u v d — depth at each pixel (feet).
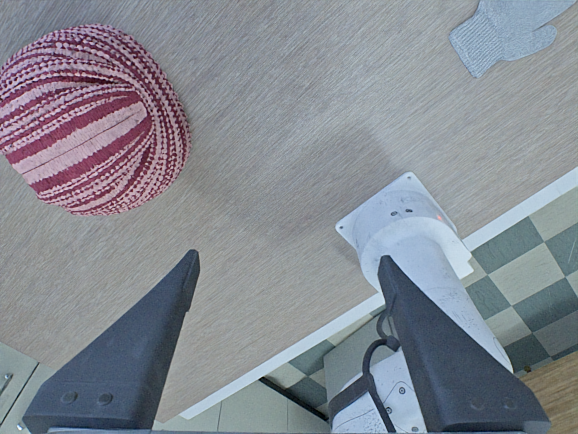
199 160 1.563
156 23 1.279
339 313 2.072
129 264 1.863
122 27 1.283
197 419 4.497
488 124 1.492
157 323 0.476
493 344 1.020
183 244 1.799
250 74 1.378
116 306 2.022
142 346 0.443
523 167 1.598
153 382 0.416
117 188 1.136
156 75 1.286
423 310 0.519
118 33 1.240
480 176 1.620
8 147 1.028
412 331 0.490
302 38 1.314
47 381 0.396
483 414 0.386
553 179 1.632
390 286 0.574
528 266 5.031
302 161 1.572
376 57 1.351
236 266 1.878
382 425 1.059
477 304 5.412
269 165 1.580
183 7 1.254
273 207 1.693
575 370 4.527
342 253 1.842
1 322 2.086
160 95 1.266
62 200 1.125
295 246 1.815
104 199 1.149
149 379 0.410
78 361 0.419
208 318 2.080
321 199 1.674
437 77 1.391
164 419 2.646
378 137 1.519
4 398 3.109
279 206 1.691
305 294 1.989
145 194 1.269
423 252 1.367
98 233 1.758
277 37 1.311
